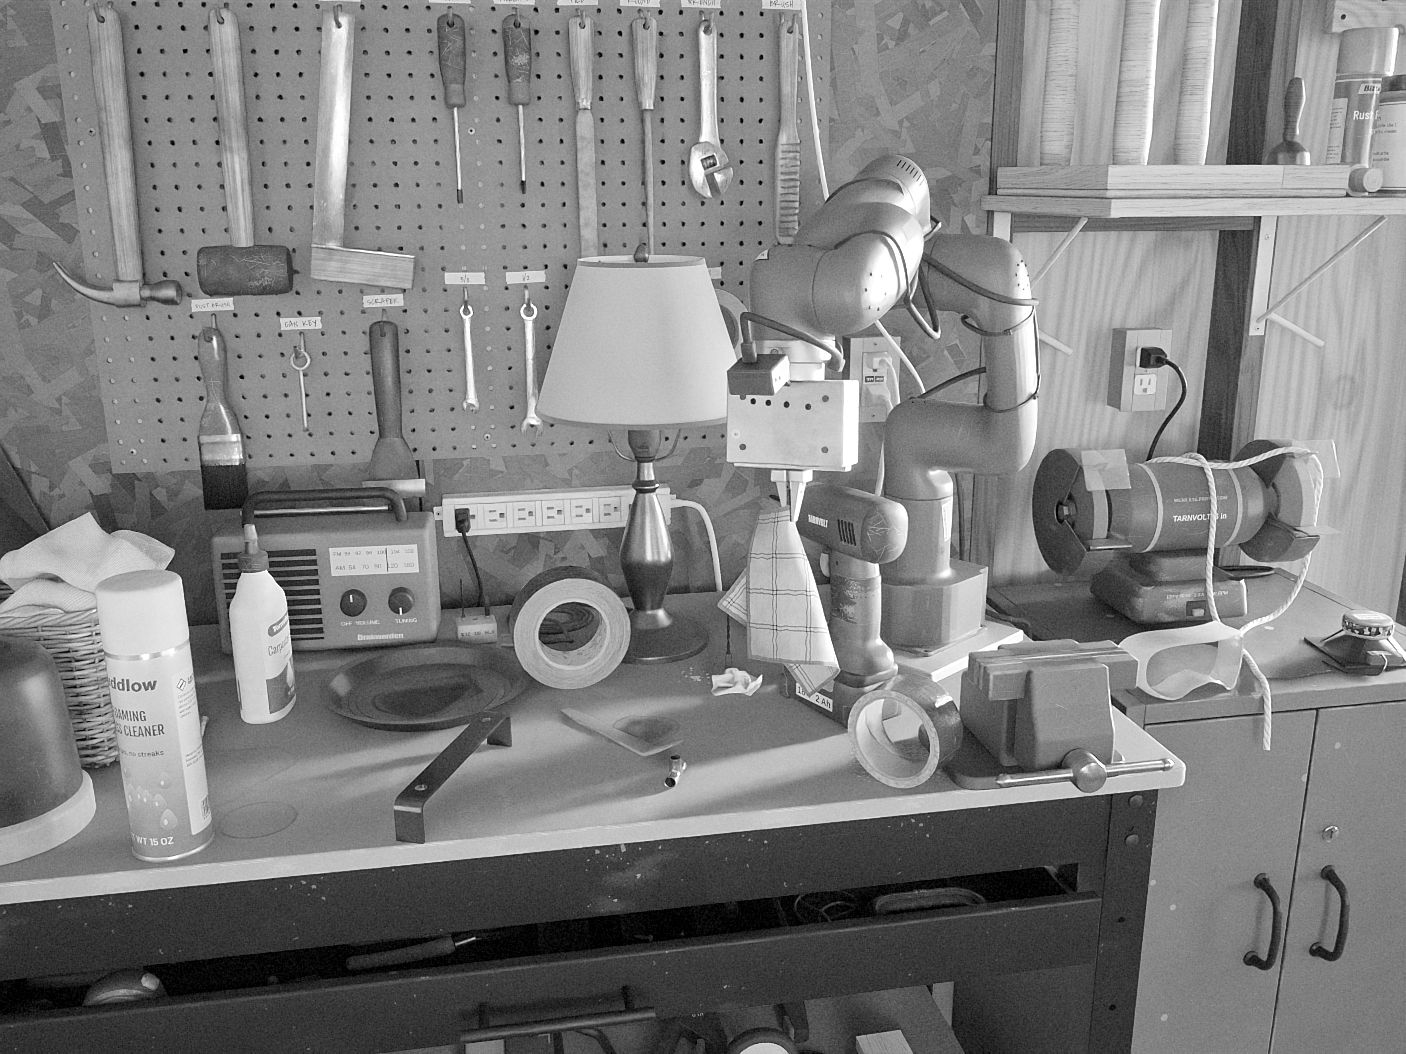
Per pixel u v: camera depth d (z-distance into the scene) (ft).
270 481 5.267
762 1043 5.004
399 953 3.942
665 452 5.556
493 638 4.946
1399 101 4.647
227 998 3.461
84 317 4.961
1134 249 6.017
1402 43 5.995
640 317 4.322
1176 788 4.784
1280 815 4.913
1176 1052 5.138
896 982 3.860
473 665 4.707
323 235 4.854
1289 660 5.077
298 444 5.172
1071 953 3.957
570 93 5.007
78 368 5.007
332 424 5.176
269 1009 3.485
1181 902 4.935
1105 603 5.773
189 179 4.828
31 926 3.382
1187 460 5.468
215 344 4.869
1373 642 5.071
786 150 5.071
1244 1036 5.185
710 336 4.439
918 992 6.131
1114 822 3.950
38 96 4.724
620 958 3.652
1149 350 5.637
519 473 5.458
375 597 4.805
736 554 5.748
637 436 4.669
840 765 3.905
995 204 5.364
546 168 5.066
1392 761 4.948
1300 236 6.163
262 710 4.193
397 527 4.786
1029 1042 5.676
